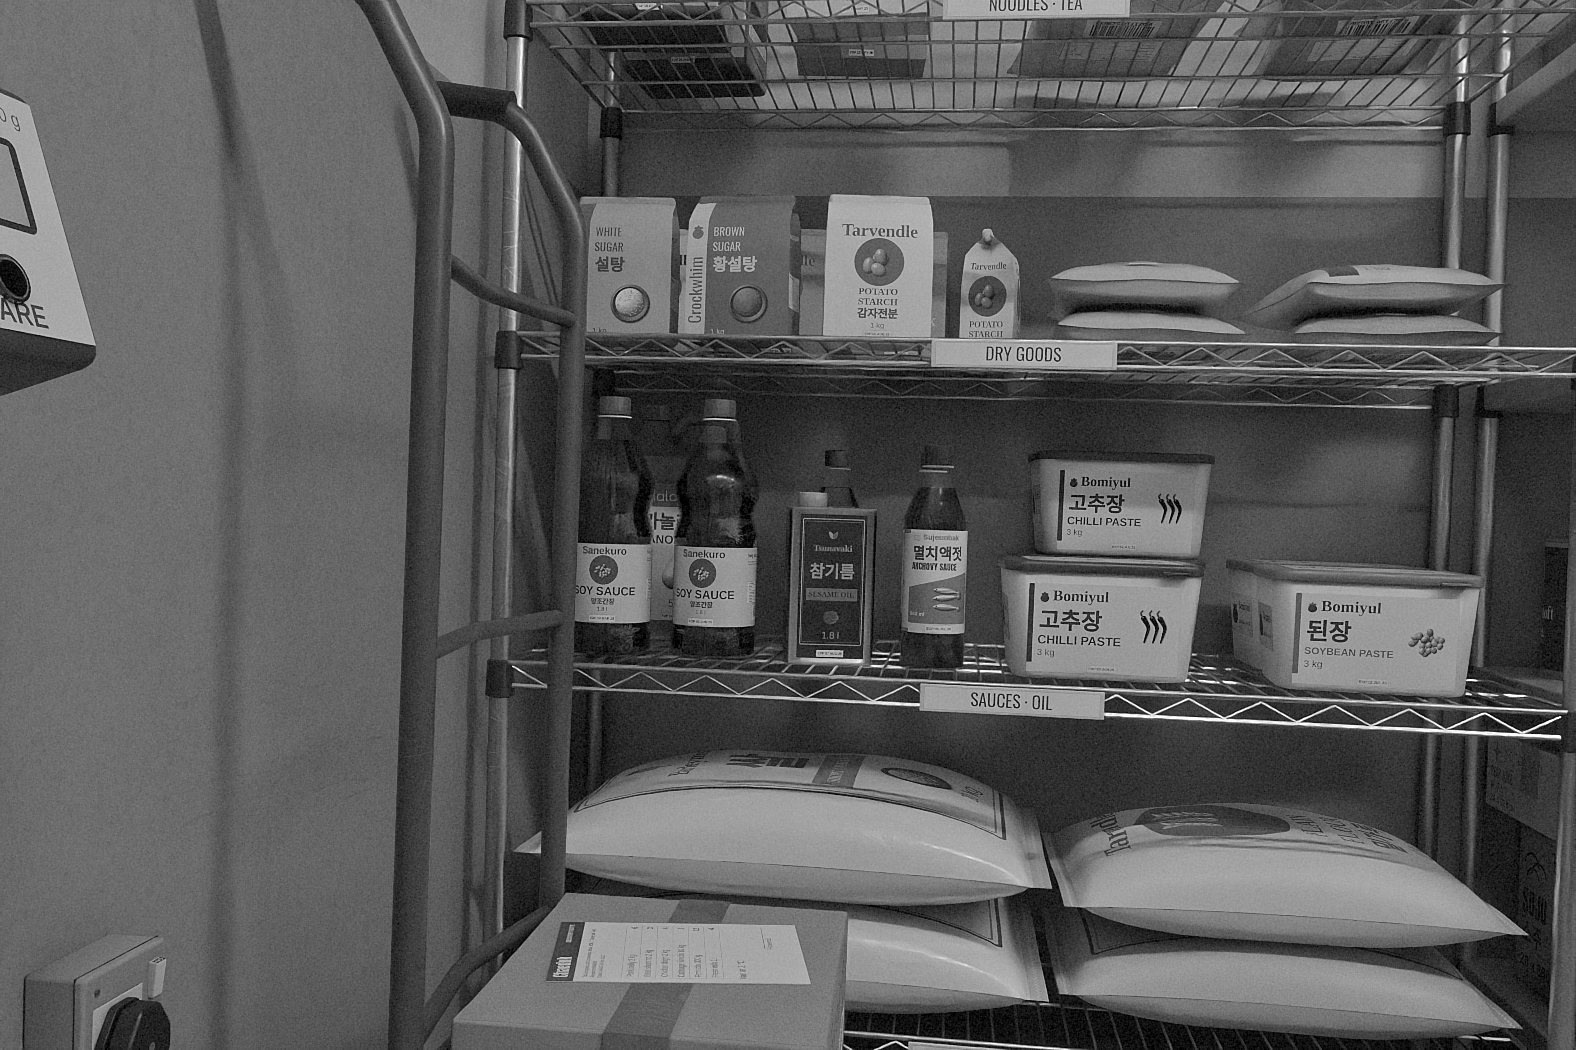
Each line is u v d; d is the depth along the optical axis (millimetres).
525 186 1726
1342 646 1486
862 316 1563
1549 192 1830
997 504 1931
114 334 901
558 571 1296
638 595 1634
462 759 1572
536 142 1293
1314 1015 1517
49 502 842
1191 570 1504
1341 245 1866
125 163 906
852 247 1563
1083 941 1635
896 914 1578
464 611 1562
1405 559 1861
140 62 919
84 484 875
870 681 1501
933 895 1525
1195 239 1890
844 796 1592
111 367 899
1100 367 1456
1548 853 1682
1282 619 1501
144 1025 850
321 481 1201
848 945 1545
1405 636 1472
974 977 1513
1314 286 1515
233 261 1044
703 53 1762
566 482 1294
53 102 833
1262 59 1739
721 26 1614
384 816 1359
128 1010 851
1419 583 1462
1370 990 1510
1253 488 1885
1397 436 1860
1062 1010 1594
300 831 1184
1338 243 1866
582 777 2015
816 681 1968
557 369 1889
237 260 1050
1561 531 1835
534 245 1770
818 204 1957
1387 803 1869
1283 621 1501
